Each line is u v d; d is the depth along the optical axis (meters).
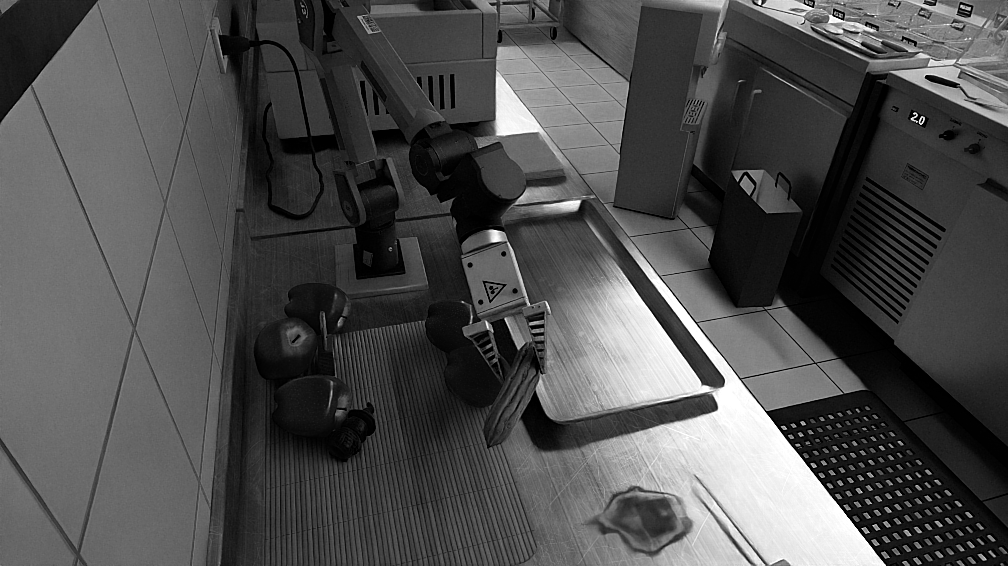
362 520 0.719
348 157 0.967
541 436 0.825
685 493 0.763
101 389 0.435
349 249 1.123
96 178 0.485
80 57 0.490
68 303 0.404
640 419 0.852
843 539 0.722
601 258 1.139
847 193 2.274
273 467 0.771
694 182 3.298
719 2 2.467
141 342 0.530
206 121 0.978
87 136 0.480
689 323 1.011
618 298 1.050
